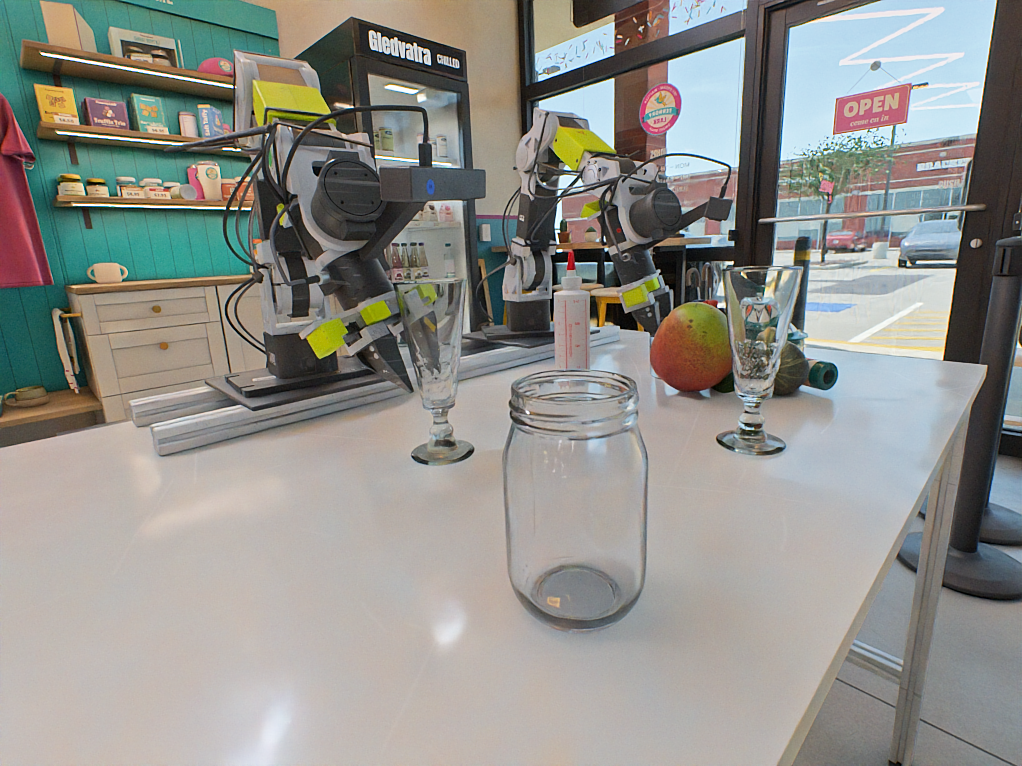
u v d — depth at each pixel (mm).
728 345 634
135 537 386
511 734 217
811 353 910
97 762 212
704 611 285
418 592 311
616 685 239
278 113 511
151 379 2065
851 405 622
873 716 1060
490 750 211
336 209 417
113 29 2057
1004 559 1490
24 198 1844
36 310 2108
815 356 886
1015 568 1452
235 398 630
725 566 324
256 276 650
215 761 211
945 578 1438
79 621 297
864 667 951
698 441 529
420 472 481
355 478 473
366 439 573
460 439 561
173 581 331
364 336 474
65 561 358
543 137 830
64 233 2137
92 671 260
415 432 589
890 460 466
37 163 2054
